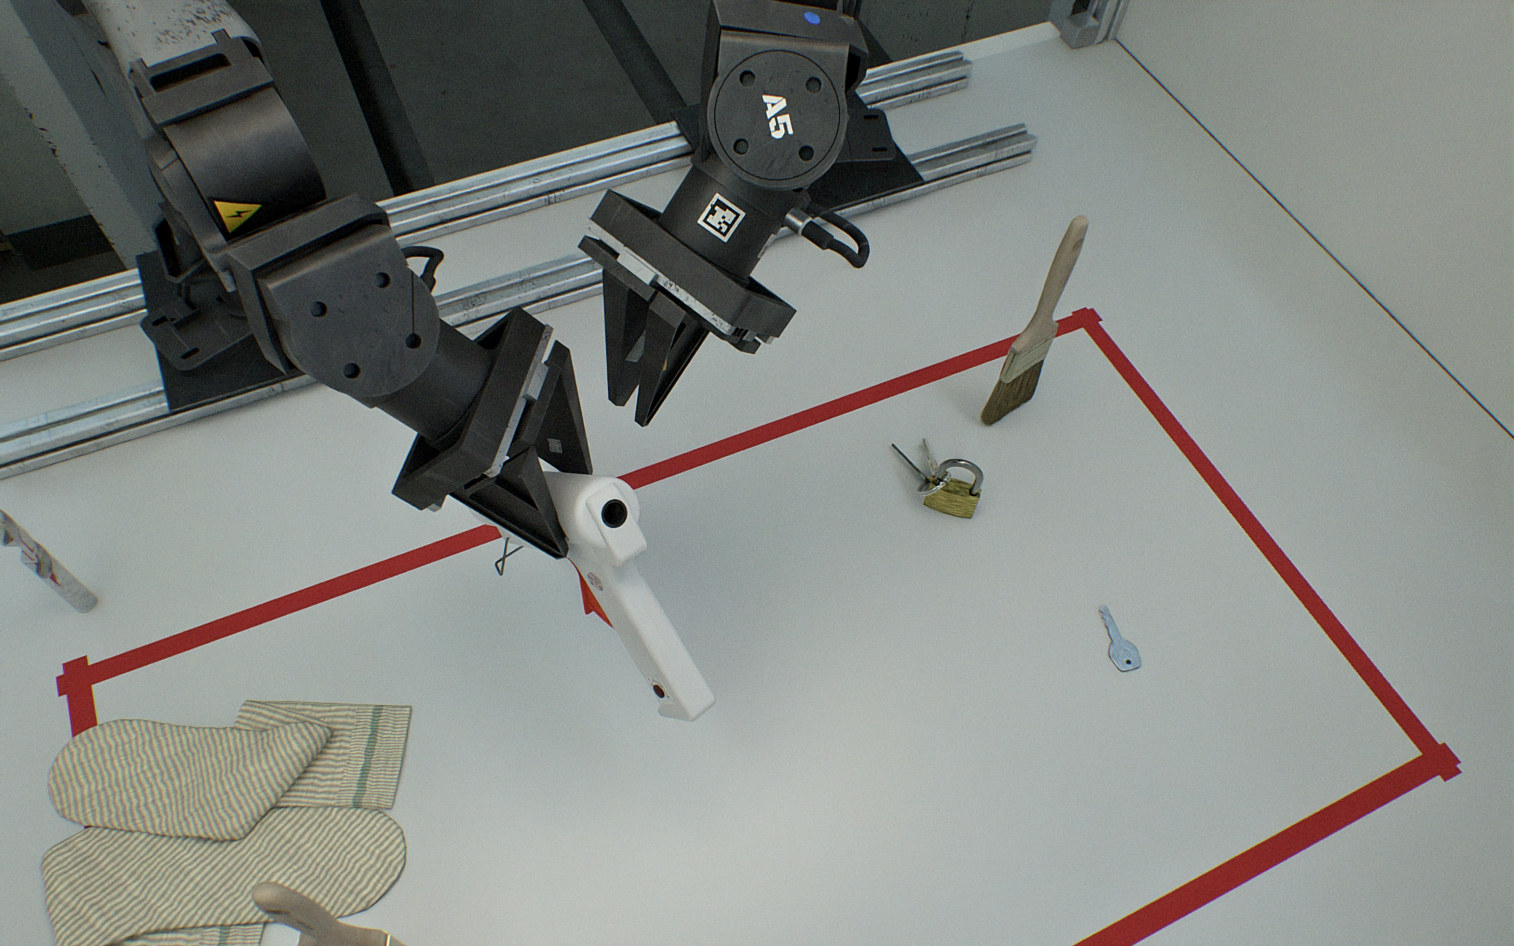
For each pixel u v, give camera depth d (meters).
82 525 0.849
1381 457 0.934
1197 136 1.154
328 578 0.833
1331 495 0.910
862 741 0.779
